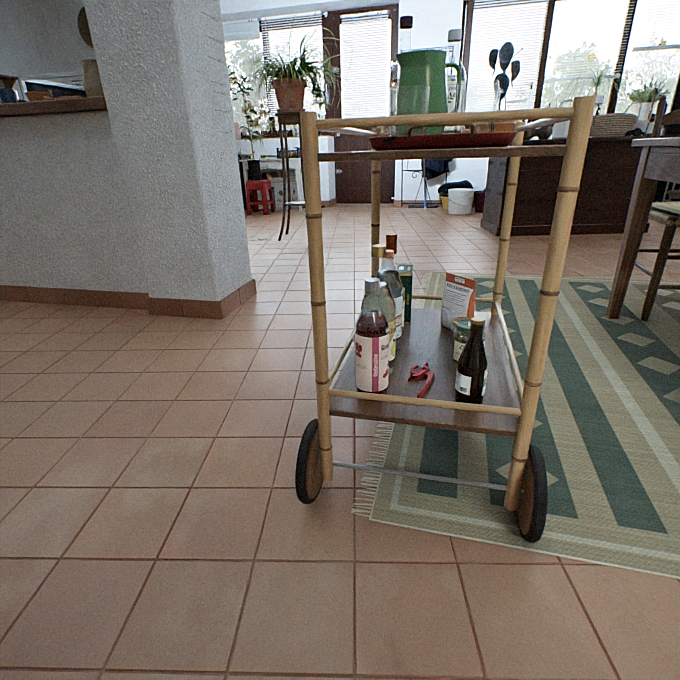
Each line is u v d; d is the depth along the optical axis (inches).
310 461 35.83
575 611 28.93
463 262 117.35
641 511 36.43
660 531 34.50
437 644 27.26
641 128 146.09
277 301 91.25
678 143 53.71
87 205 82.31
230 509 38.15
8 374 63.65
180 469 43.21
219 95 76.15
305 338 72.68
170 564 33.18
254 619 29.07
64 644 27.94
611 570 31.62
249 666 26.41
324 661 26.55
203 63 70.70
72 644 27.93
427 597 30.14
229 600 30.37
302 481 34.72
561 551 33.08
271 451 45.40
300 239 155.41
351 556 33.37
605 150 137.72
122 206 80.53
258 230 176.35
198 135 70.83
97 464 44.30
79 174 80.00
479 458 43.23
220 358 66.52
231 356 67.06
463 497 38.48
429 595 30.27
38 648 27.76
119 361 66.59
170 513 37.93
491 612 29.04
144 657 27.07
